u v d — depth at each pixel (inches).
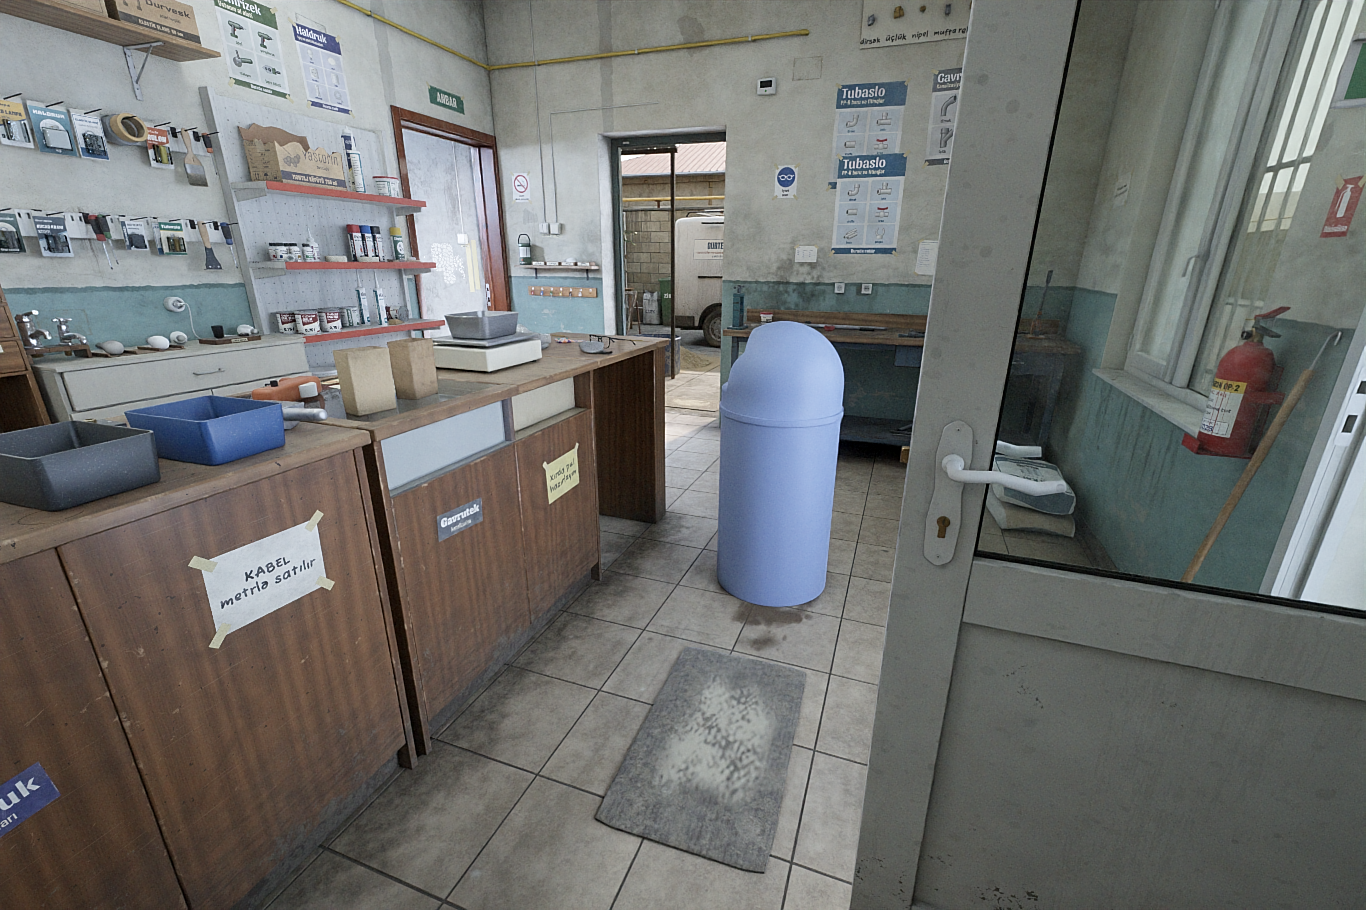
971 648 34.26
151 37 92.74
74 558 33.29
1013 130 25.92
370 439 49.85
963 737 36.14
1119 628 30.60
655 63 158.12
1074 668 32.56
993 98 25.83
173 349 99.23
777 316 165.69
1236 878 32.97
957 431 30.20
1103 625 30.83
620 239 185.38
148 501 35.47
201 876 42.00
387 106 144.22
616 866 51.02
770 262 163.11
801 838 53.64
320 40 127.13
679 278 346.13
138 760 37.48
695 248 339.65
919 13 135.07
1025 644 33.10
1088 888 36.27
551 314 191.90
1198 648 29.60
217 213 112.44
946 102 138.59
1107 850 35.10
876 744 37.79
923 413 30.73
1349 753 29.22
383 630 54.61
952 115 138.93
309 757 48.93
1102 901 36.21
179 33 96.35
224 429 40.76
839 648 79.77
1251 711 30.15
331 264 121.68
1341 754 29.36
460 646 65.14
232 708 42.50
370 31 137.84
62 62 90.93
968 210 27.37
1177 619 29.53
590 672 74.67
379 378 55.26
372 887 49.29
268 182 108.96
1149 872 34.61
